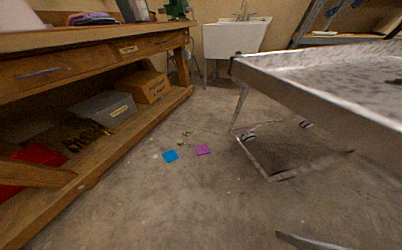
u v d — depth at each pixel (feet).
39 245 1.870
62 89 3.099
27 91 1.236
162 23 2.244
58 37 1.191
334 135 0.757
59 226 2.038
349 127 0.678
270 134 3.452
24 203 1.811
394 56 2.074
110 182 2.569
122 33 1.693
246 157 2.916
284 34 4.394
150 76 3.802
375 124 0.584
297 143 3.181
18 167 1.450
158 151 3.134
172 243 1.839
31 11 1.187
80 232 1.971
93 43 1.571
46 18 2.460
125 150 2.762
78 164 2.282
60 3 2.593
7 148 2.374
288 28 4.230
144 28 1.958
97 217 2.115
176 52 3.590
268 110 4.325
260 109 4.387
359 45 1.804
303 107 0.882
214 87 5.893
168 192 2.383
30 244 1.882
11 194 1.853
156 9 4.658
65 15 2.666
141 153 3.104
